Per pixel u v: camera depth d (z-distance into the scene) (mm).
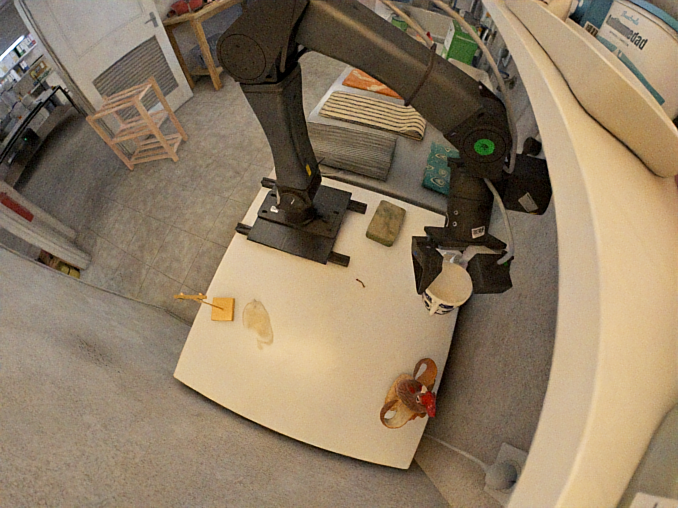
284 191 408
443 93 171
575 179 57
